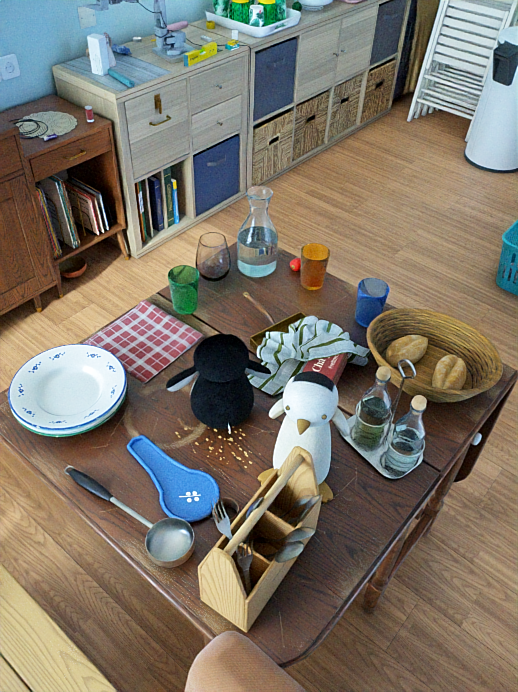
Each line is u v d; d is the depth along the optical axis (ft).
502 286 8.983
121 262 9.134
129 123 7.836
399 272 9.217
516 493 6.513
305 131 11.188
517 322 8.498
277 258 5.253
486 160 11.486
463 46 11.794
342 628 5.441
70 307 8.369
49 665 3.783
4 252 7.195
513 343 8.189
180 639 5.322
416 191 10.951
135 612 5.473
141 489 3.584
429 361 4.401
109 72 7.763
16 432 3.844
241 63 8.921
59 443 3.796
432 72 12.554
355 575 3.258
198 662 2.441
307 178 11.136
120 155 8.048
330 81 10.951
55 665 3.785
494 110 10.902
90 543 5.926
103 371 4.050
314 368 4.017
